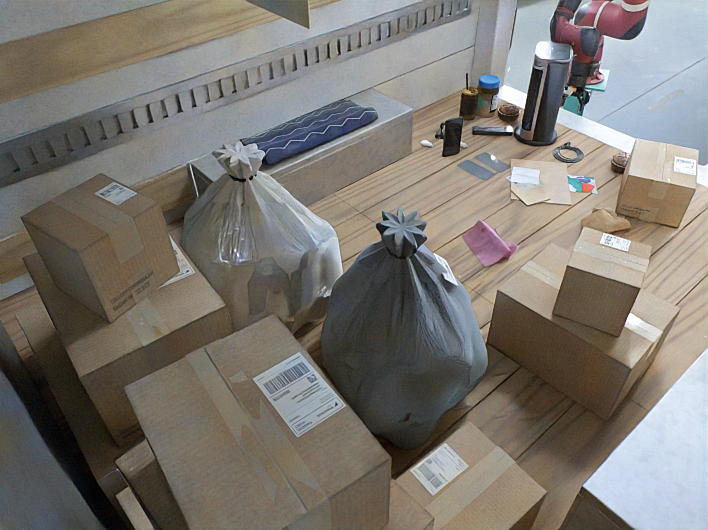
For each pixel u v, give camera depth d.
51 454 0.908
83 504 0.943
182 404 0.673
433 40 2.479
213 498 0.589
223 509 0.580
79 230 0.919
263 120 2.101
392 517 0.736
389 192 2.172
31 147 1.607
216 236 1.472
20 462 0.576
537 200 2.103
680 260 1.863
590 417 1.443
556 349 1.432
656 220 1.996
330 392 0.680
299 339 1.649
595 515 1.114
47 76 1.543
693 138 3.464
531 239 1.954
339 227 2.023
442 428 1.428
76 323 0.992
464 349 1.239
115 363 0.936
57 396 1.141
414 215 1.226
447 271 1.322
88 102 1.659
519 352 1.540
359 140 2.127
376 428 1.273
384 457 0.619
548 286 1.484
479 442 1.217
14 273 1.763
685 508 1.069
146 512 0.837
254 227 1.456
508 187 2.181
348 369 1.263
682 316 1.685
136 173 1.874
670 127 3.565
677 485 1.102
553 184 2.182
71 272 0.952
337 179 2.154
